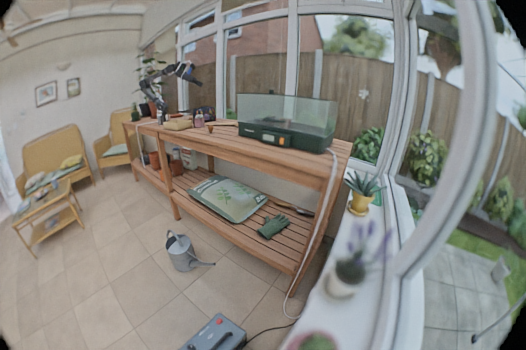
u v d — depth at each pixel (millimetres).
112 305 605
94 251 912
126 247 1040
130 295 713
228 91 3432
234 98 3407
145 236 1179
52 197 785
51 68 890
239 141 702
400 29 477
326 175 465
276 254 803
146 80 1037
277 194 1340
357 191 560
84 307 495
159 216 1416
